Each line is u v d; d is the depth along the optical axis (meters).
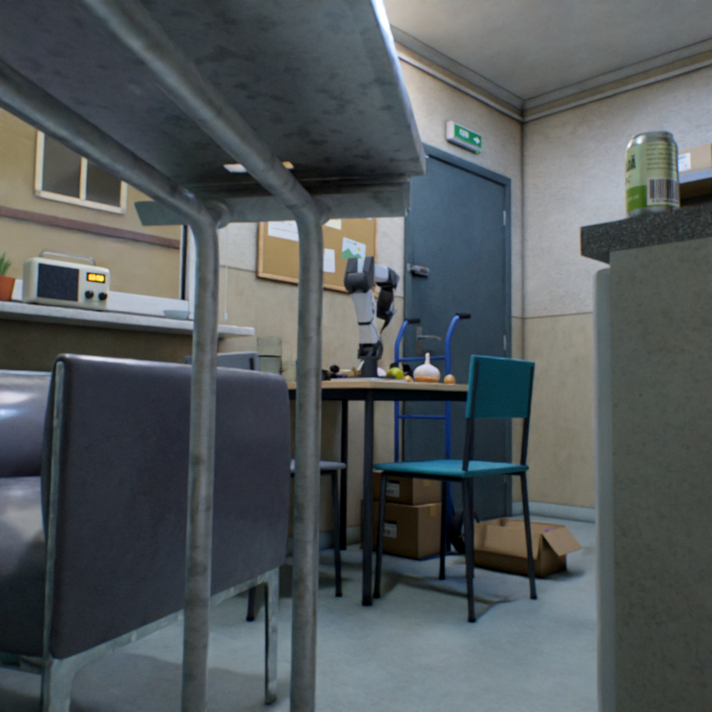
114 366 1.089
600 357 0.947
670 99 3.924
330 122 0.628
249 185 0.803
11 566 1.015
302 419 0.713
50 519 0.989
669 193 0.922
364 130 0.646
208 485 0.732
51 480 0.994
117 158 0.558
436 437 3.832
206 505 0.730
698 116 3.812
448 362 3.233
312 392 0.715
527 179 4.536
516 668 1.787
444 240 3.960
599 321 0.951
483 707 1.552
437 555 3.097
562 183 4.358
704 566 0.817
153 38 0.375
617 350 0.907
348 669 1.765
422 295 3.804
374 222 3.548
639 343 0.888
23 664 1.003
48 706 0.971
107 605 1.061
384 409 3.555
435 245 3.902
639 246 0.896
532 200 4.500
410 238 3.733
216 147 0.693
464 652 1.898
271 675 1.560
